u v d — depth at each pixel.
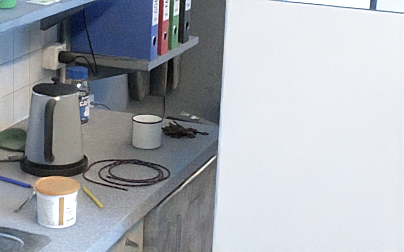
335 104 1.992
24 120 3.062
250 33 2.039
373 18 1.920
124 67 3.213
